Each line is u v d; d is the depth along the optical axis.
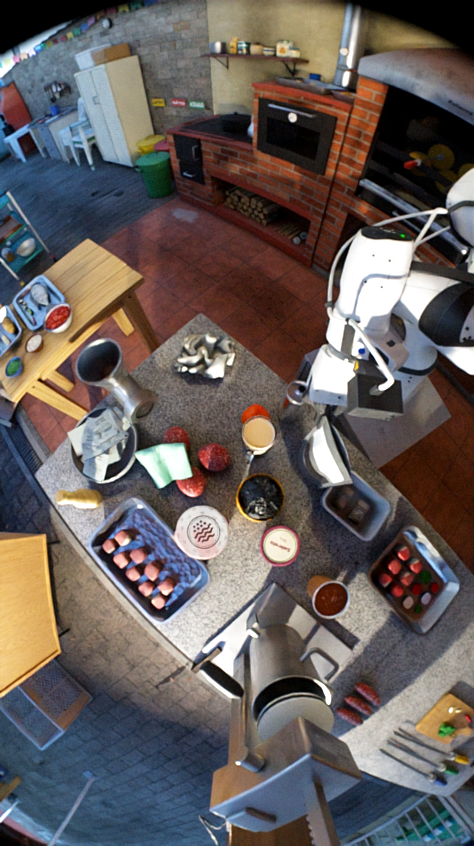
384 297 0.288
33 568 1.178
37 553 1.238
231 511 0.681
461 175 0.809
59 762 1.106
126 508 0.660
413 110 0.633
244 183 1.545
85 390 1.719
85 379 0.531
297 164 1.149
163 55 0.875
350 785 0.169
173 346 0.777
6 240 1.480
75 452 0.688
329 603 0.537
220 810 0.163
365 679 0.579
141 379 0.756
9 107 1.643
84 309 0.981
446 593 0.605
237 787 0.187
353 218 1.381
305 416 0.731
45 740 0.925
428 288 0.277
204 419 0.729
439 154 0.792
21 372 0.920
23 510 1.550
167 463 0.666
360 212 1.214
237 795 0.174
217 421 0.728
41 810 0.840
